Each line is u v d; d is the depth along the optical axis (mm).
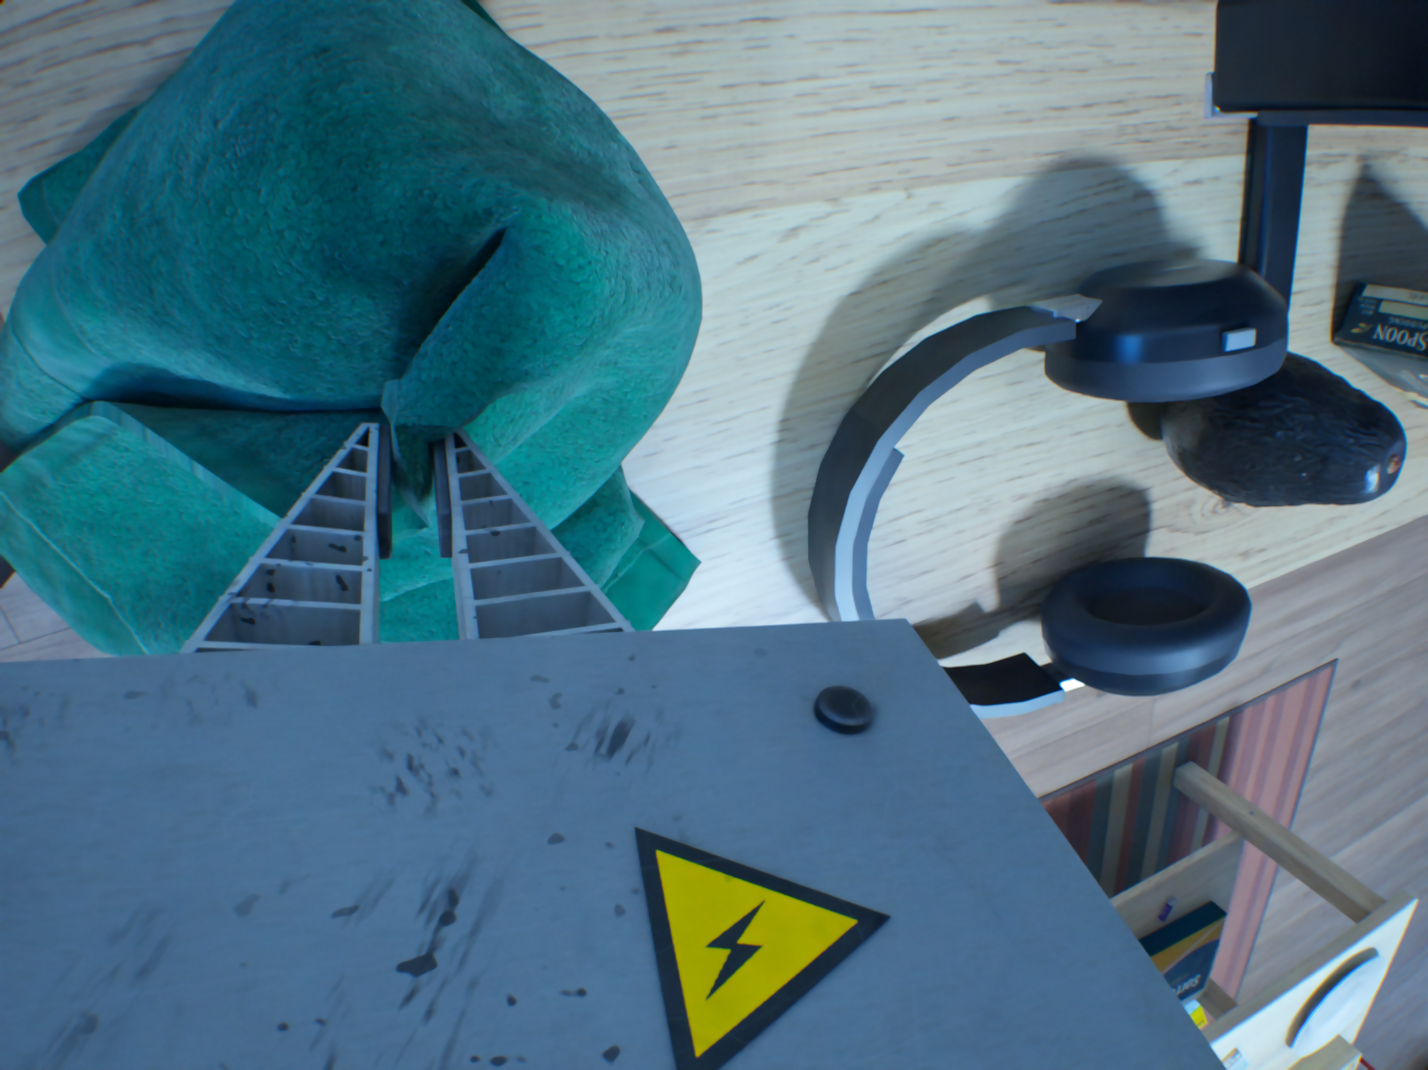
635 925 64
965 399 321
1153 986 69
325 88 130
